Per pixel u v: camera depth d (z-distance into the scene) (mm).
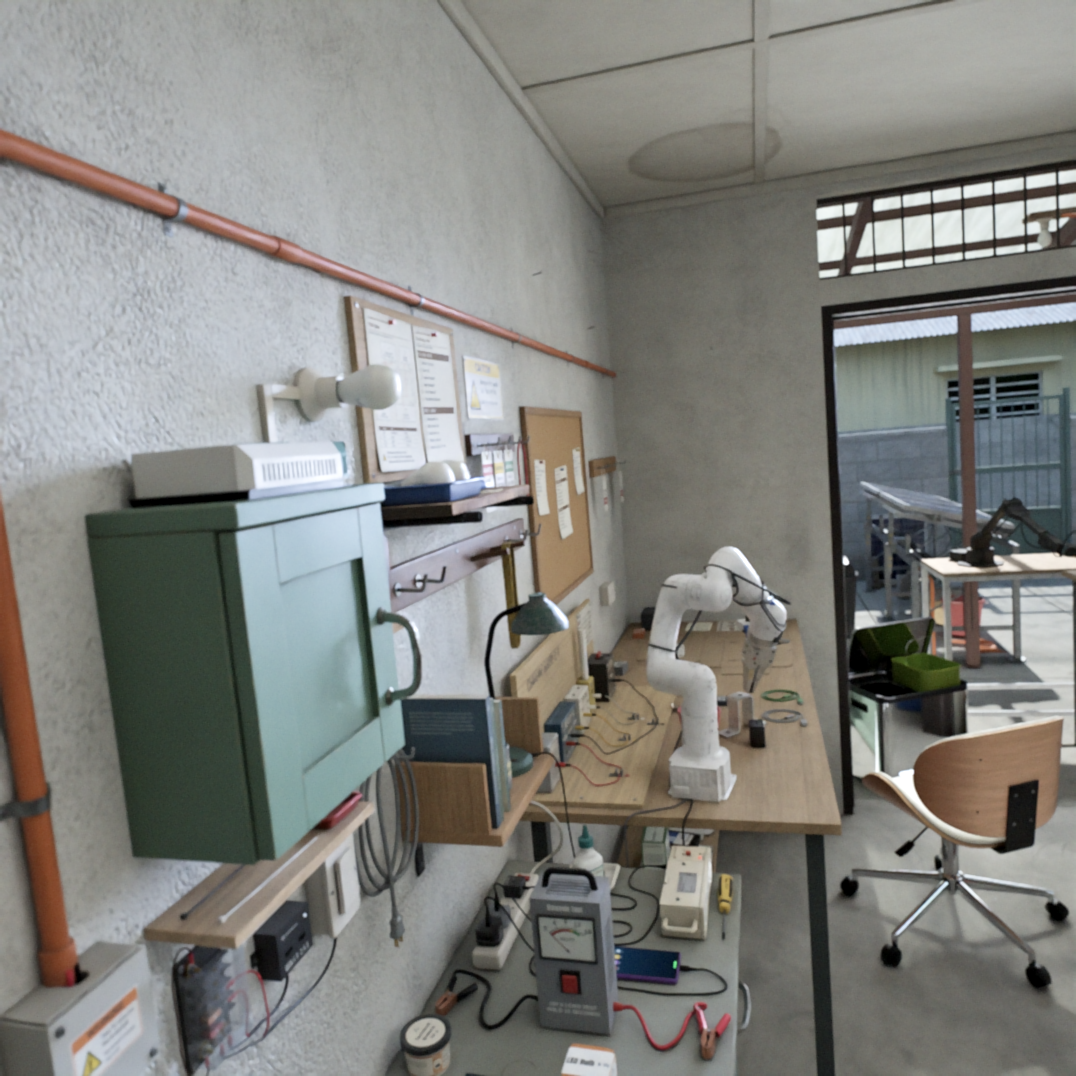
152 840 737
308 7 1135
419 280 1469
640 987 1324
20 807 624
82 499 711
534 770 1470
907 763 3536
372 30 1332
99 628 722
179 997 788
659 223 3289
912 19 1961
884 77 2282
